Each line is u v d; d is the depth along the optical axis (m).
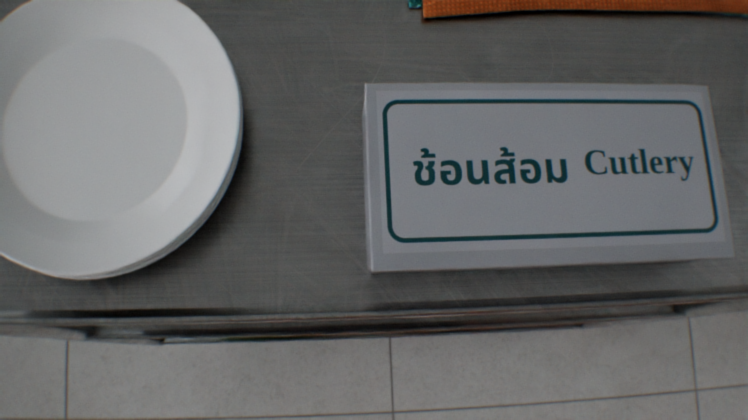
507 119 0.398
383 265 0.373
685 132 0.405
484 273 0.427
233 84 0.403
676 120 0.407
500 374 1.217
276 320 0.394
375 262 0.373
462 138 0.393
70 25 0.414
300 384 1.188
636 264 0.436
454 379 1.209
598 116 0.403
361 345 1.211
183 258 0.415
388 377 1.202
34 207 0.390
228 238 0.420
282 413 1.174
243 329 0.733
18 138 0.399
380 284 0.421
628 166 0.397
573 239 0.384
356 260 0.423
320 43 0.455
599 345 1.242
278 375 1.188
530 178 0.391
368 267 0.411
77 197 0.393
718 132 0.463
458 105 0.398
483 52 0.463
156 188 0.398
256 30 0.454
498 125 0.397
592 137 0.400
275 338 1.056
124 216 0.392
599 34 0.473
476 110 0.398
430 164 0.388
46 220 0.387
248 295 0.413
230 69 0.405
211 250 0.418
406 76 0.454
